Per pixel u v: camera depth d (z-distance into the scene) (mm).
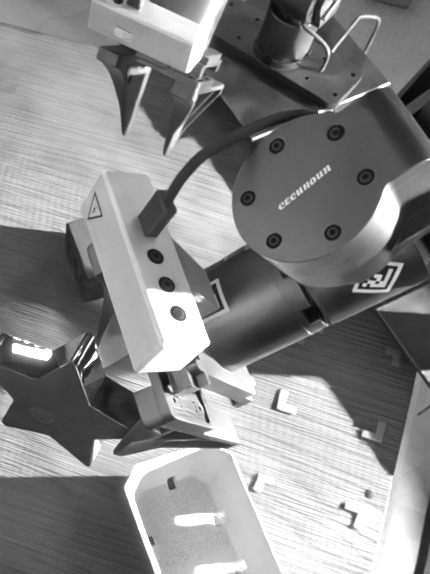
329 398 753
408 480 1383
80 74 900
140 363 296
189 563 698
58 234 824
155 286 292
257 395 755
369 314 784
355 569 695
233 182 843
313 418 746
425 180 258
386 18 1764
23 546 708
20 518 718
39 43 918
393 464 728
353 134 256
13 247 820
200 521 711
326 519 711
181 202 835
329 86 841
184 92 584
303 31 803
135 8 528
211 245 816
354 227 255
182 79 579
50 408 469
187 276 312
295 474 727
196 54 530
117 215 302
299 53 834
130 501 656
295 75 847
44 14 1786
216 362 366
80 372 425
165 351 287
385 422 743
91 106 883
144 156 857
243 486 658
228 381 369
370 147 253
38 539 710
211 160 854
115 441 742
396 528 1354
